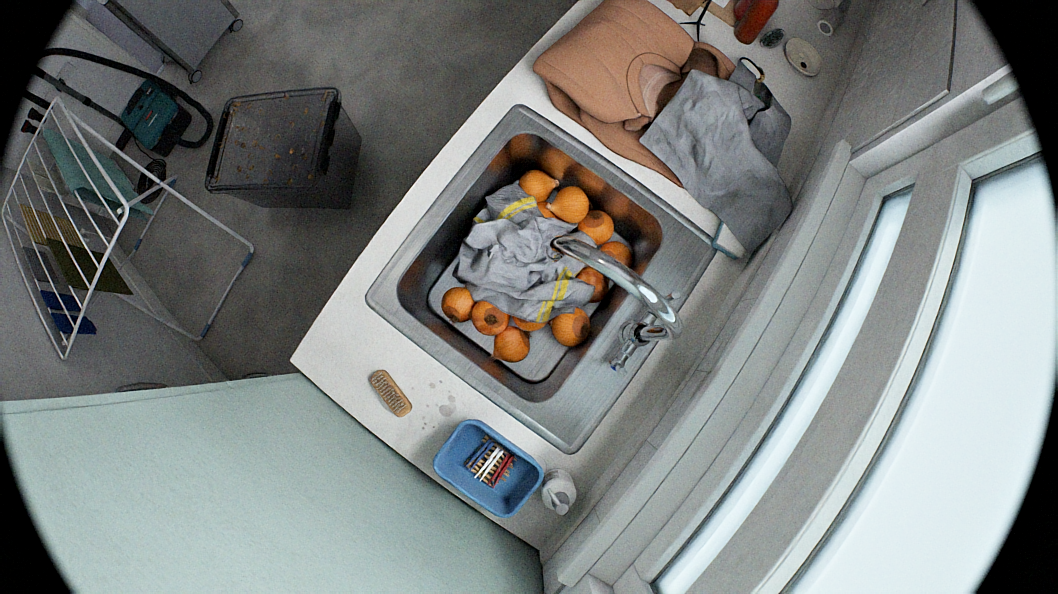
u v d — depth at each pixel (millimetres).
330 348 893
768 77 936
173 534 297
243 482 455
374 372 888
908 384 355
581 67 844
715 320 867
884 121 584
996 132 308
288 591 350
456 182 914
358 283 903
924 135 490
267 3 1969
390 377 876
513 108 926
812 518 348
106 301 1418
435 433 878
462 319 1041
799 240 671
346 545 494
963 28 393
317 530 481
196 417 486
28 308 908
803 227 673
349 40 1930
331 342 894
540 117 924
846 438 373
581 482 867
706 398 652
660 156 878
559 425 875
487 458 858
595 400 878
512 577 692
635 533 636
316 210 1859
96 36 1333
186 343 1744
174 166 1893
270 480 502
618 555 633
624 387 878
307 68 1921
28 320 877
